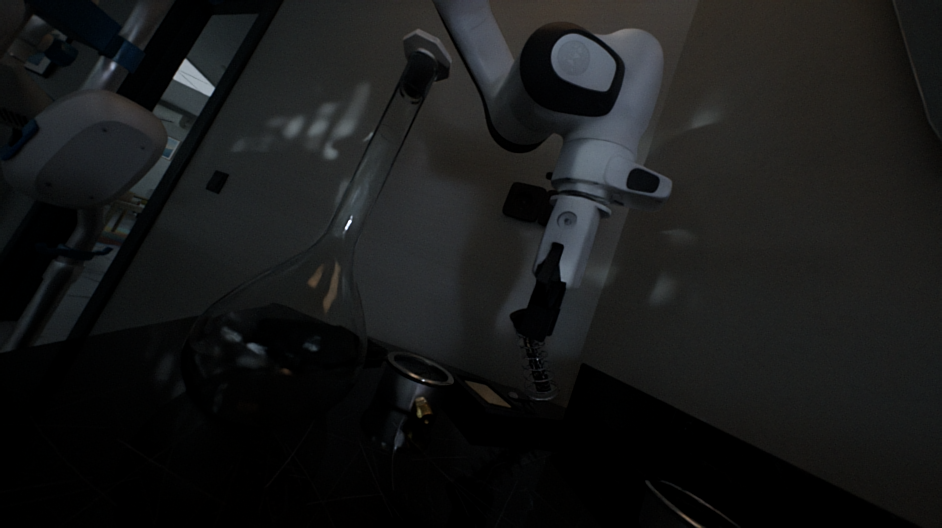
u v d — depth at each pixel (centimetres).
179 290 93.8
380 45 95.1
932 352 19.8
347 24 104.2
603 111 29.5
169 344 19.4
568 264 30.4
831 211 27.9
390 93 87.5
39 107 57.8
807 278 27.5
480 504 16.4
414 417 22.6
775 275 30.0
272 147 98.6
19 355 13.5
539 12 77.7
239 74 117.9
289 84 105.5
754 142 38.2
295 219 85.8
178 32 164.4
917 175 23.7
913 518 18.0
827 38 34.9
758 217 33.9
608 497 23.5
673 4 66.0
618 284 51.2
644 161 58.7
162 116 637.3
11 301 142.1
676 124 54.2
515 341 57.2
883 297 22.7
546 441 30.1
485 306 60.9
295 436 15.7
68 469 9.7
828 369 23.9
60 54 56.1
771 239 31.7
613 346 46.5
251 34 120.9
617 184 30.2
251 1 146.7
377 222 75.9
